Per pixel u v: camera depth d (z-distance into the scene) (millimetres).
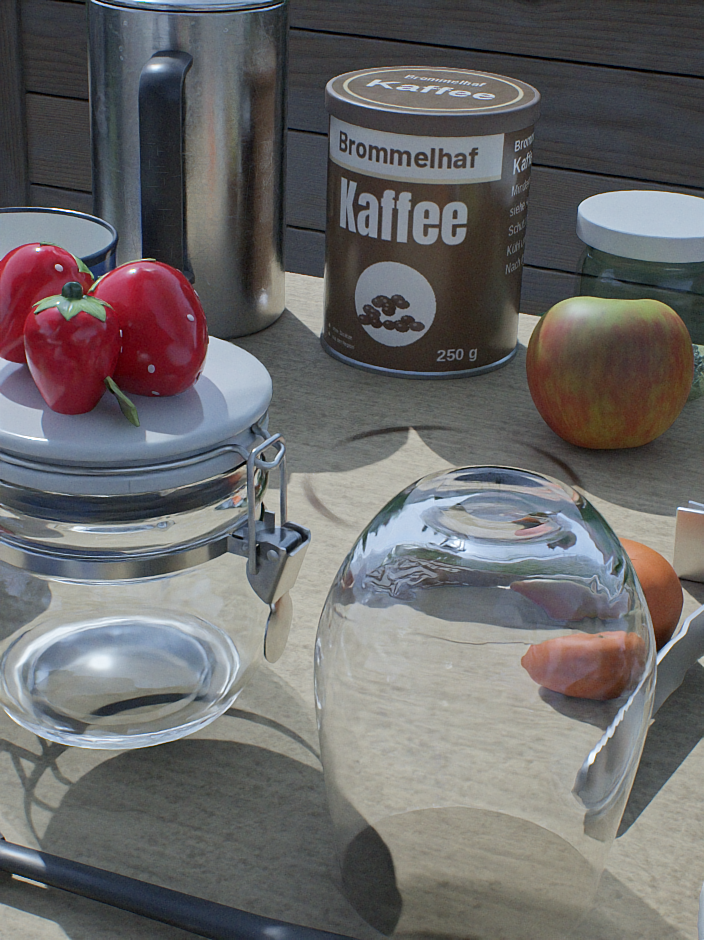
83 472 470
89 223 765
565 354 709
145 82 742
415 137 756
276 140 821
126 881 451
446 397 788
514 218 794
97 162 823
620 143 1941
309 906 460
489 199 776
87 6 797
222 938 435
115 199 818
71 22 2171
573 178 1980
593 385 704
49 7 2175
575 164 1973
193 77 779
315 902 461
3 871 469
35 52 2210
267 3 786
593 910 462
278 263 853
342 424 756
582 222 773
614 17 1887
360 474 709
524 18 1929
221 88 785
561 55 1928
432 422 761
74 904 457
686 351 718
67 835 484
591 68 1920
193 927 438
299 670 568
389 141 761
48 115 2241
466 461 725
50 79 2217
